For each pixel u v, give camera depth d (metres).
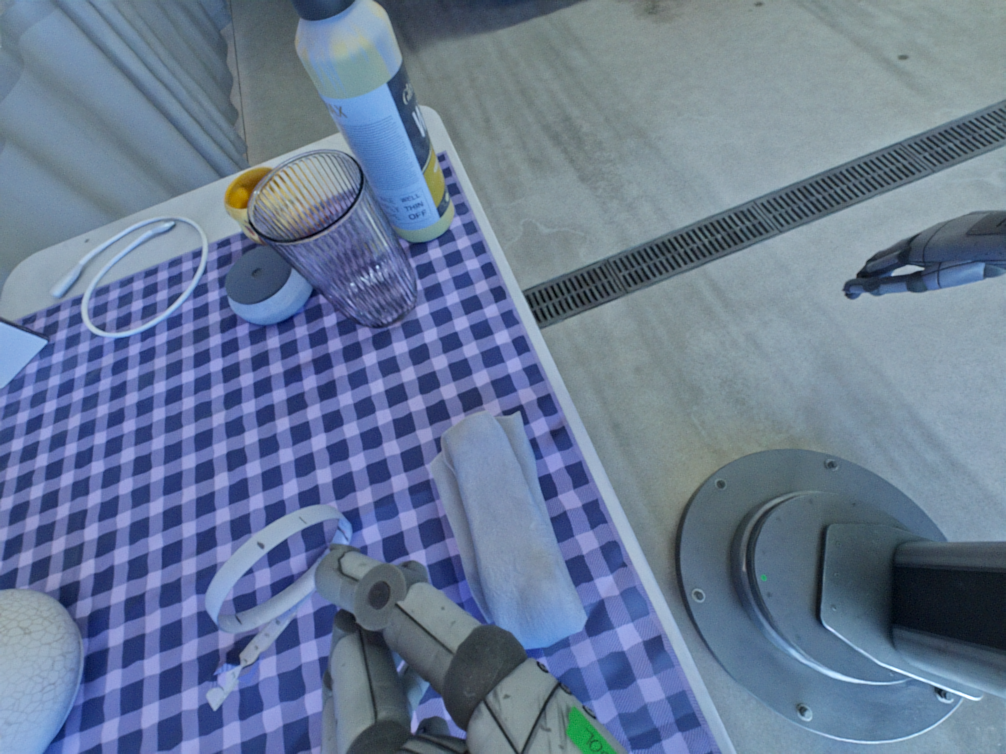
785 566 0.741
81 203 0.803
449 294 0.355
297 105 1.820
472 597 0.258
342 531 0.275
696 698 0.222
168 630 0.279
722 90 1.443
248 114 1.853
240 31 2.180
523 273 1.264
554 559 0.225
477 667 0.090
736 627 0.793
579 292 1.207
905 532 0.720
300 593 0.267
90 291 0.426
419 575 0.120
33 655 0.241
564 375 1.108
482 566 0.228
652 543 0.915
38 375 0.393
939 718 0.700
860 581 0.703
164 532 0.308
